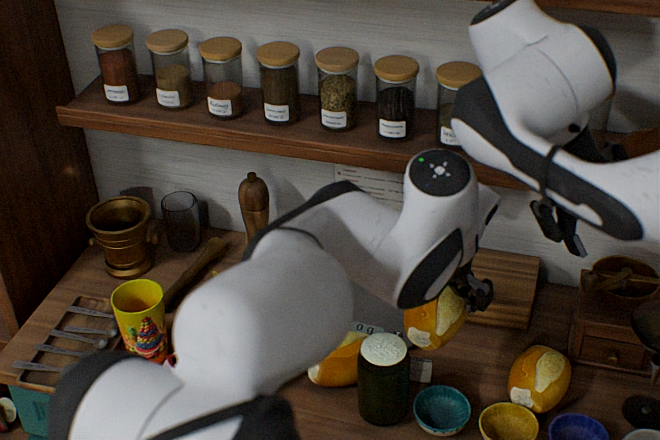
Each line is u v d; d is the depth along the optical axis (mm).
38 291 1600
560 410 1329
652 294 1325
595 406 1334
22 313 1561
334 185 1018
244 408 657
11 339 1587
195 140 1391
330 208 990
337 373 1341
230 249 1659
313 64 1441
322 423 1321
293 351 720
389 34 1370
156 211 1740
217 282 716
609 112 1240
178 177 1671
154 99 1471
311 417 1330
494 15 965
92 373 696
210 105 1401
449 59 1366
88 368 702
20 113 1466
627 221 797
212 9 1433
